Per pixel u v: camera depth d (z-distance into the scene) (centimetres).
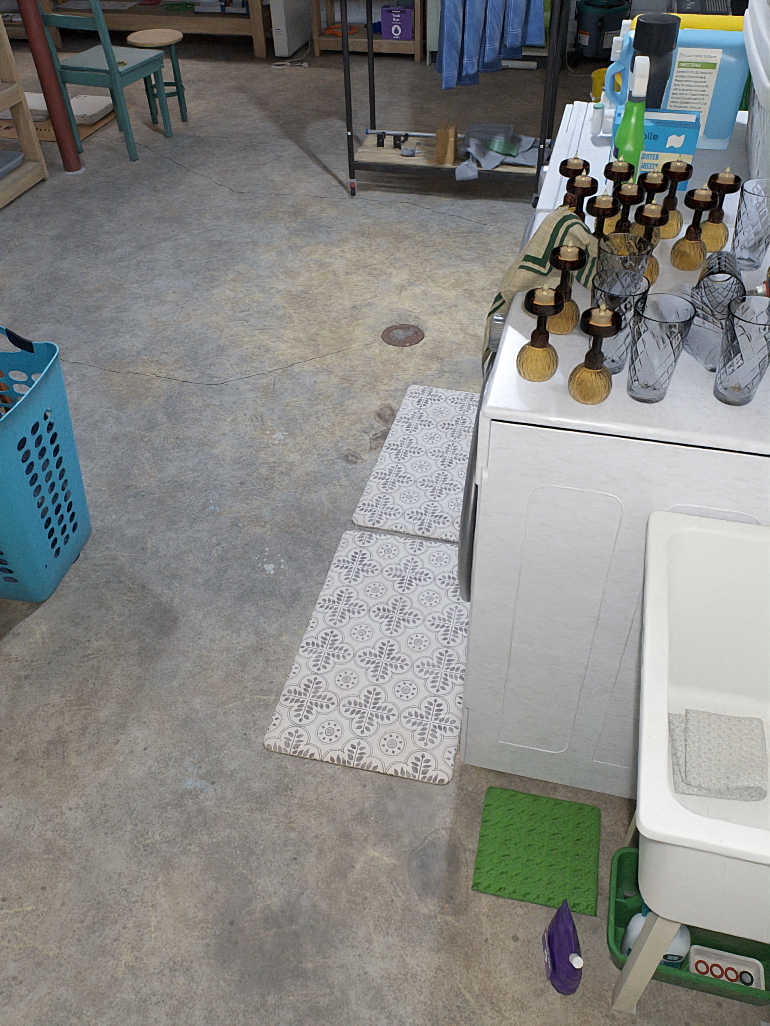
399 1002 151.2
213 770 186.0
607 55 561.5
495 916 161.8
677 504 120.9
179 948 158.7
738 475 115.0
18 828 177.0
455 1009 150.1
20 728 195.0
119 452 270.3
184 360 309.7
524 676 157.1
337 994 152.3
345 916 162.4
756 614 124.4
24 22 398.1
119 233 391.3
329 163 450.2
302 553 235.0
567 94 527.3
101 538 241.2
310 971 155.3
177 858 171.5
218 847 173.0
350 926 161.0
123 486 257.9
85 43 642.0
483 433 121.2
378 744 188.7
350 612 217.3
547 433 118.1
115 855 172.3
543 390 120.7
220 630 215.3
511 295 140.3
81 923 162.5
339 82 555.7
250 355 311.3
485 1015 149.3
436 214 399.4
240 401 289.7
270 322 328.6
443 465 260.3
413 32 583.1
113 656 209.9
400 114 506.1
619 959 145.0
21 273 363.7
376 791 181.5
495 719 169.0
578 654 149.0
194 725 194.6
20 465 196.1
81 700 200.4
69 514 225.0
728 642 128.9
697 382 121.4
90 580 229.1
